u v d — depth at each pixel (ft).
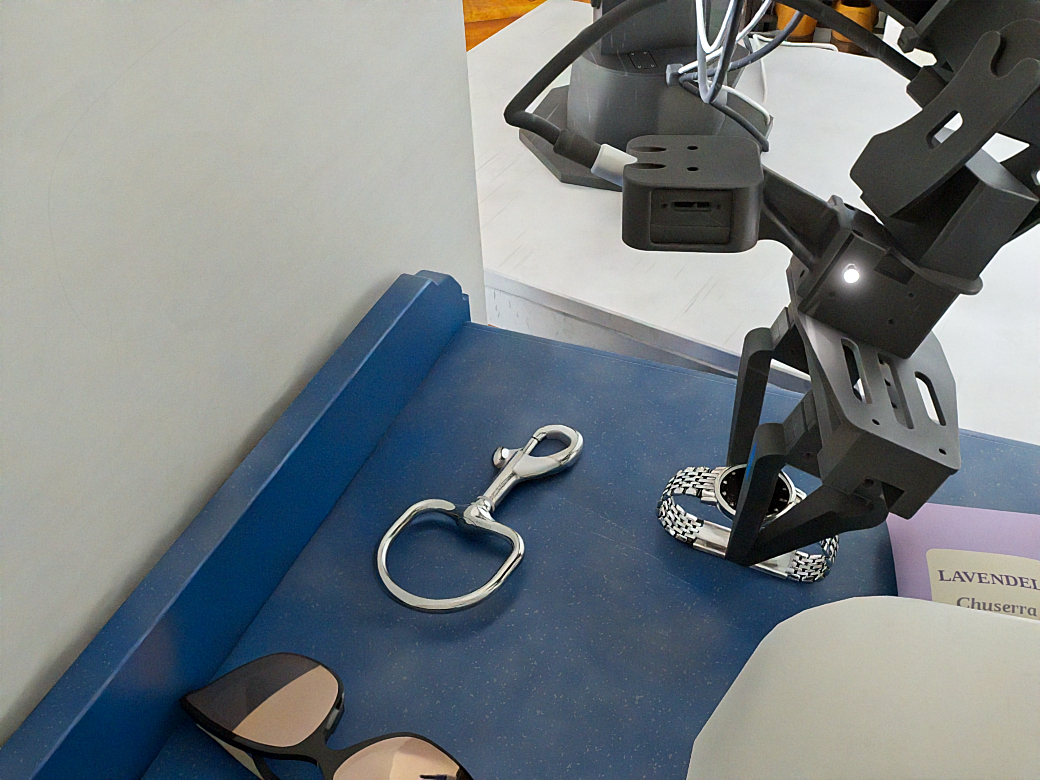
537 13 3.593
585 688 1.332
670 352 2.246
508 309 2.456
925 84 1.150
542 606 1.433
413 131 1.794
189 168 1.252
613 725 1.290
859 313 1.182
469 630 1.407
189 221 1.274
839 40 6.606
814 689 0.326
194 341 1.337
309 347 1.619
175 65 1.189
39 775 1.083
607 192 2.650
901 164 1.122
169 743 1.295
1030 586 1.334
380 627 1.417
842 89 3.049
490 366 1.836
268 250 1.452
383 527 1.556
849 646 0.331
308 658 1.321
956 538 1.409
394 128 1.726
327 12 1.461
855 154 2.751
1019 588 1.331
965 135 1.047
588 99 2.687
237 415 1.470
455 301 1.880
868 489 1.194
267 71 1.358
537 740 1.279
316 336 1.633
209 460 1.428
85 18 1.048
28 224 1.037
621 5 1.150
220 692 1.285
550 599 1.442
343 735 1.294
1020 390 2.016
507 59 3.306
